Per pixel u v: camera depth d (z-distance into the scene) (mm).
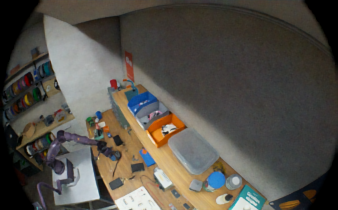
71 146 1493
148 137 593
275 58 212
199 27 361
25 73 682
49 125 1122
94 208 1067
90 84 1101
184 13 375
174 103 688
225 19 274
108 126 1209
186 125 674
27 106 795
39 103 1056
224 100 411
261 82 274
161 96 780
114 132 1173
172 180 436
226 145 477
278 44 188
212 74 411
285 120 239
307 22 63
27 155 828
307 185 155
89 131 1131
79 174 748
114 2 273
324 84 107
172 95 674
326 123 115
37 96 881
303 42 125
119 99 807
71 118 1308
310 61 128
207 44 371
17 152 612
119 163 924
